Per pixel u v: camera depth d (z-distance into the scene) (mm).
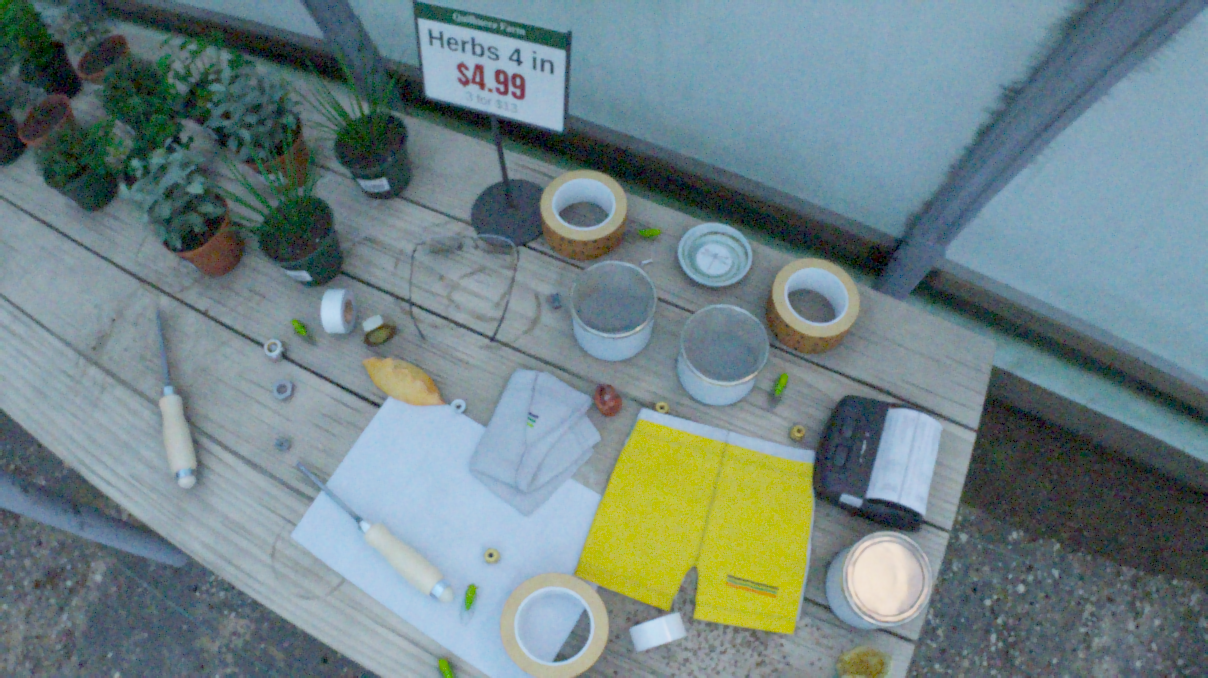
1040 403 1591
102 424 833
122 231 964
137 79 954
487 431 831
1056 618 1448
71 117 981
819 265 898
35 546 1444
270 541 782
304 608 751
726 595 767
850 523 810
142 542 1291
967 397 880
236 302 915
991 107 828
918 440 781
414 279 935
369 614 752
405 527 795
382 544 759
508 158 1023
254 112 873
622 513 804
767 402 872
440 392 868
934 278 1357
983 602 1468
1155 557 1499
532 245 960
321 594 759
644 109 1266
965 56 754
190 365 874
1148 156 744
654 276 943
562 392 857
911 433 785
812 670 738
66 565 1432
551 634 750
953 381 889
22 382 853
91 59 1028
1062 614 1452
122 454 817
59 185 876
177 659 1364
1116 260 1010
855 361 898
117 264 945
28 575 1412
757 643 751
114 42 1048
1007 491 1573
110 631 1376
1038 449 1616
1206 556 1494
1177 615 1439
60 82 1047
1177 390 1268
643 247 962
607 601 768
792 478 822
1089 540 1522
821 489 788
